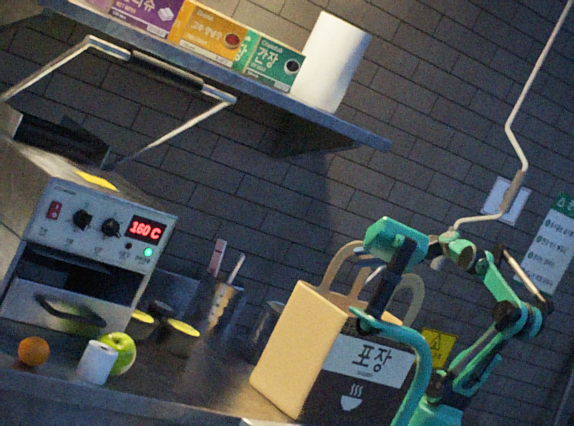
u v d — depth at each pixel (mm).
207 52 2989
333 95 3238
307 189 3591
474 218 3666
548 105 4022
